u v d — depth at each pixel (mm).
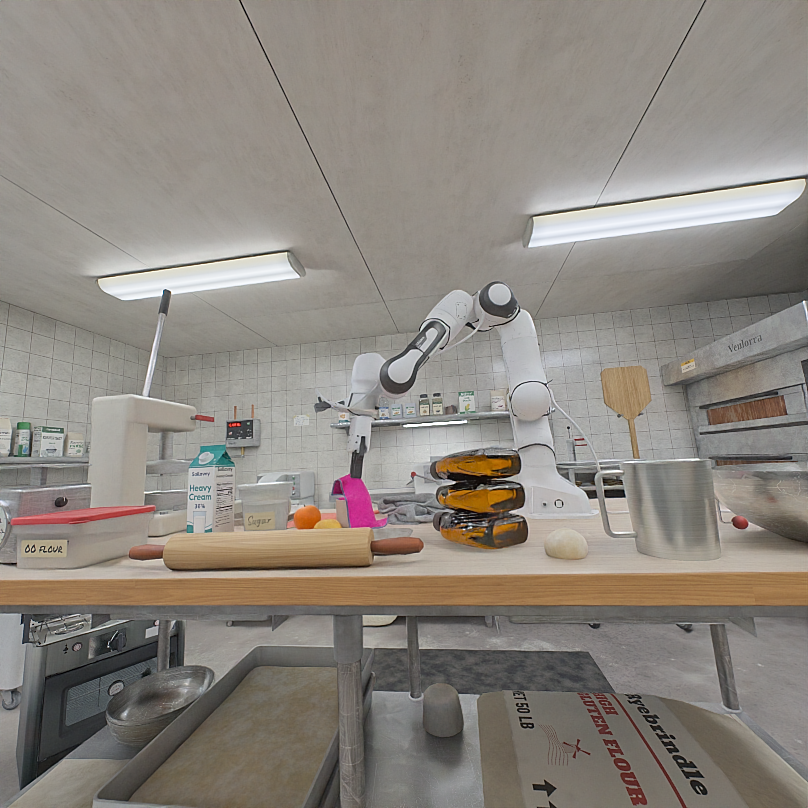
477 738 1111
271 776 860
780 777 809
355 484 1068
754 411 2372
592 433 3157
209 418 1469
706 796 731
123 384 3358
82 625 1606
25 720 1367
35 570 758
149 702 1299
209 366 3809
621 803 732
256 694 1174
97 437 1156
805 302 1806
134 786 859
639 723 924
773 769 833
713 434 2757
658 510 609
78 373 2962
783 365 2130
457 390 3385
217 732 1016
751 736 957
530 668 1886
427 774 994
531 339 1150
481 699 1075
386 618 2468
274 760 901
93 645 1492
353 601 596
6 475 2440
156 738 939
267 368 3706
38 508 869
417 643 1341
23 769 1322
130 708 1253
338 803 923
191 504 847
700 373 2606
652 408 3114
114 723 1104
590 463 2478
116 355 3311
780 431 2184
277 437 3583
